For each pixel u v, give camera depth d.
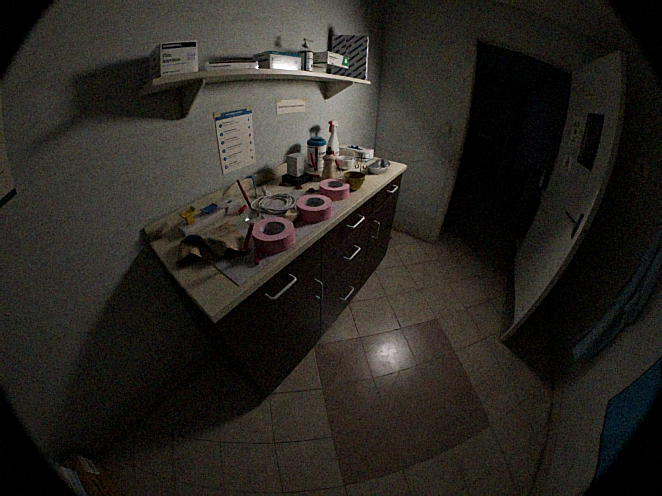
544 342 1.150
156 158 0.615
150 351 0.776
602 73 0.307
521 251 1.582
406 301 1.628
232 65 0.584
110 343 0.574
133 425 0.632
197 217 0.771
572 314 1.017
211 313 0.476
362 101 1.624
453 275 1.853
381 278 1.827
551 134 2.158
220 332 0.540
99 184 0.455
